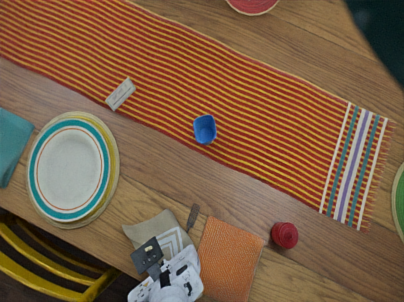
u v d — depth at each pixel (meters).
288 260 1.168
